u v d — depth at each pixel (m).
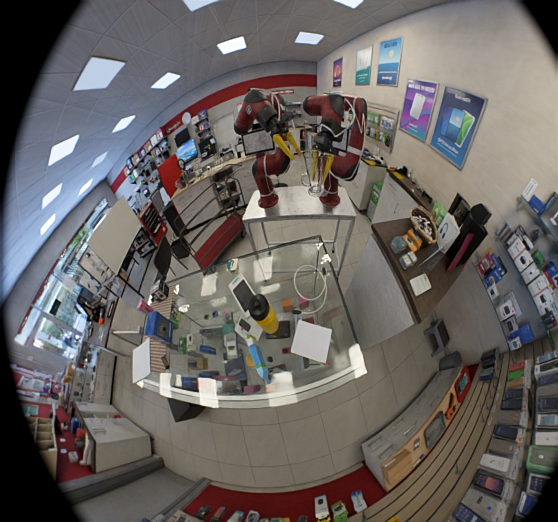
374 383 1.052
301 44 1.321
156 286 0.503
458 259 0.519
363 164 1.871
